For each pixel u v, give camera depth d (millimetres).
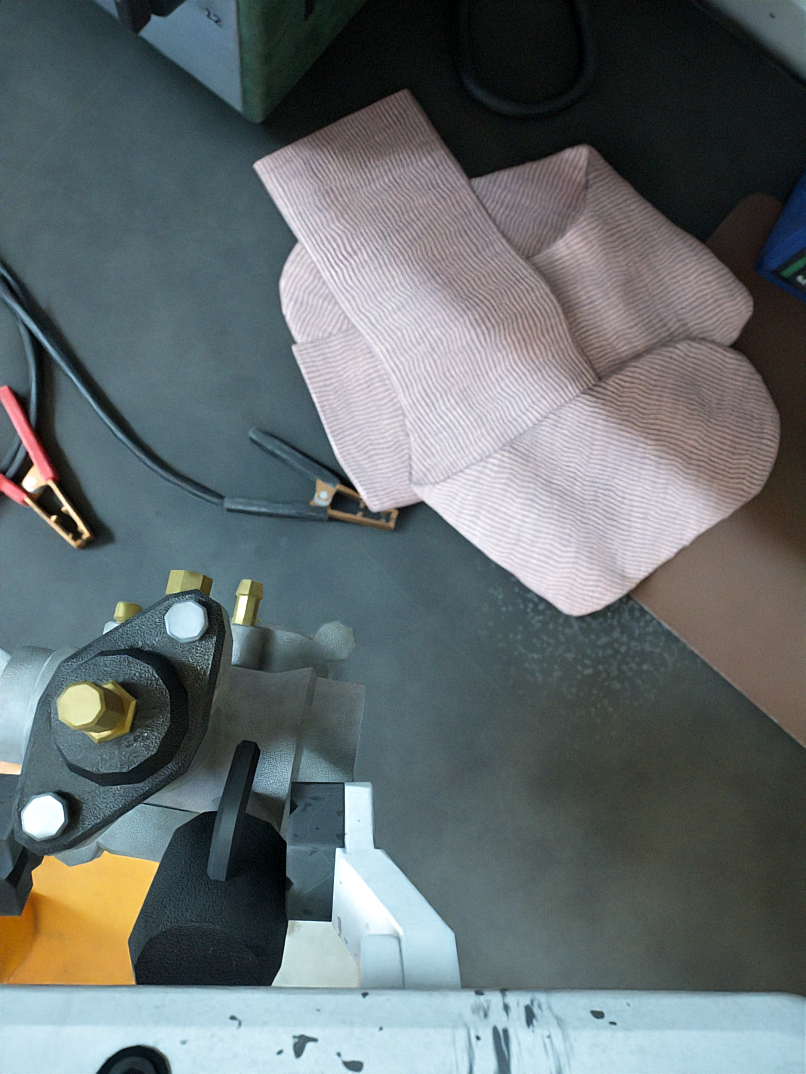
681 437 406
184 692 137
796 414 419
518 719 390
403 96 415
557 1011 107
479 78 425
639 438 404
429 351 388
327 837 141
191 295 395
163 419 386
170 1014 103
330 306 399
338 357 393
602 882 386
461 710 387
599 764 392
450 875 378
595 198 401
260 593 204
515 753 388
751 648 403
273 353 396
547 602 398
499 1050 102
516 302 392
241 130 407
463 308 392
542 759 389
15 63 398
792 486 415
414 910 128
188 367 391
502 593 396
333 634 205
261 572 384
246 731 170
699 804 395
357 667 384
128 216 395
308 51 384
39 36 400
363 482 381
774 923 393
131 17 320
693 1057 103
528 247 414
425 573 393
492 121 423
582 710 394
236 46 343
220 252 399
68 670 138
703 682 402
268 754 168
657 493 403
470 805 383
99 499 379
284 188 403
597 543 386
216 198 401
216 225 400
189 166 402
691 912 389
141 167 399
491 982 375
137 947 134
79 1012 103
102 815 132
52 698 136
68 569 374
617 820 390
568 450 394
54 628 370
